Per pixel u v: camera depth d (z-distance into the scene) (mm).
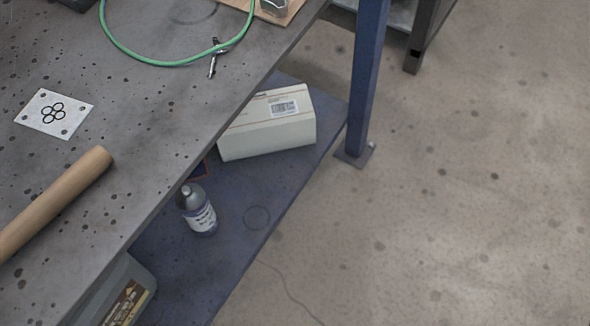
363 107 1169
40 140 456
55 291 379
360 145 1328
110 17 540
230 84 481
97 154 415
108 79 492
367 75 1062
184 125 458
